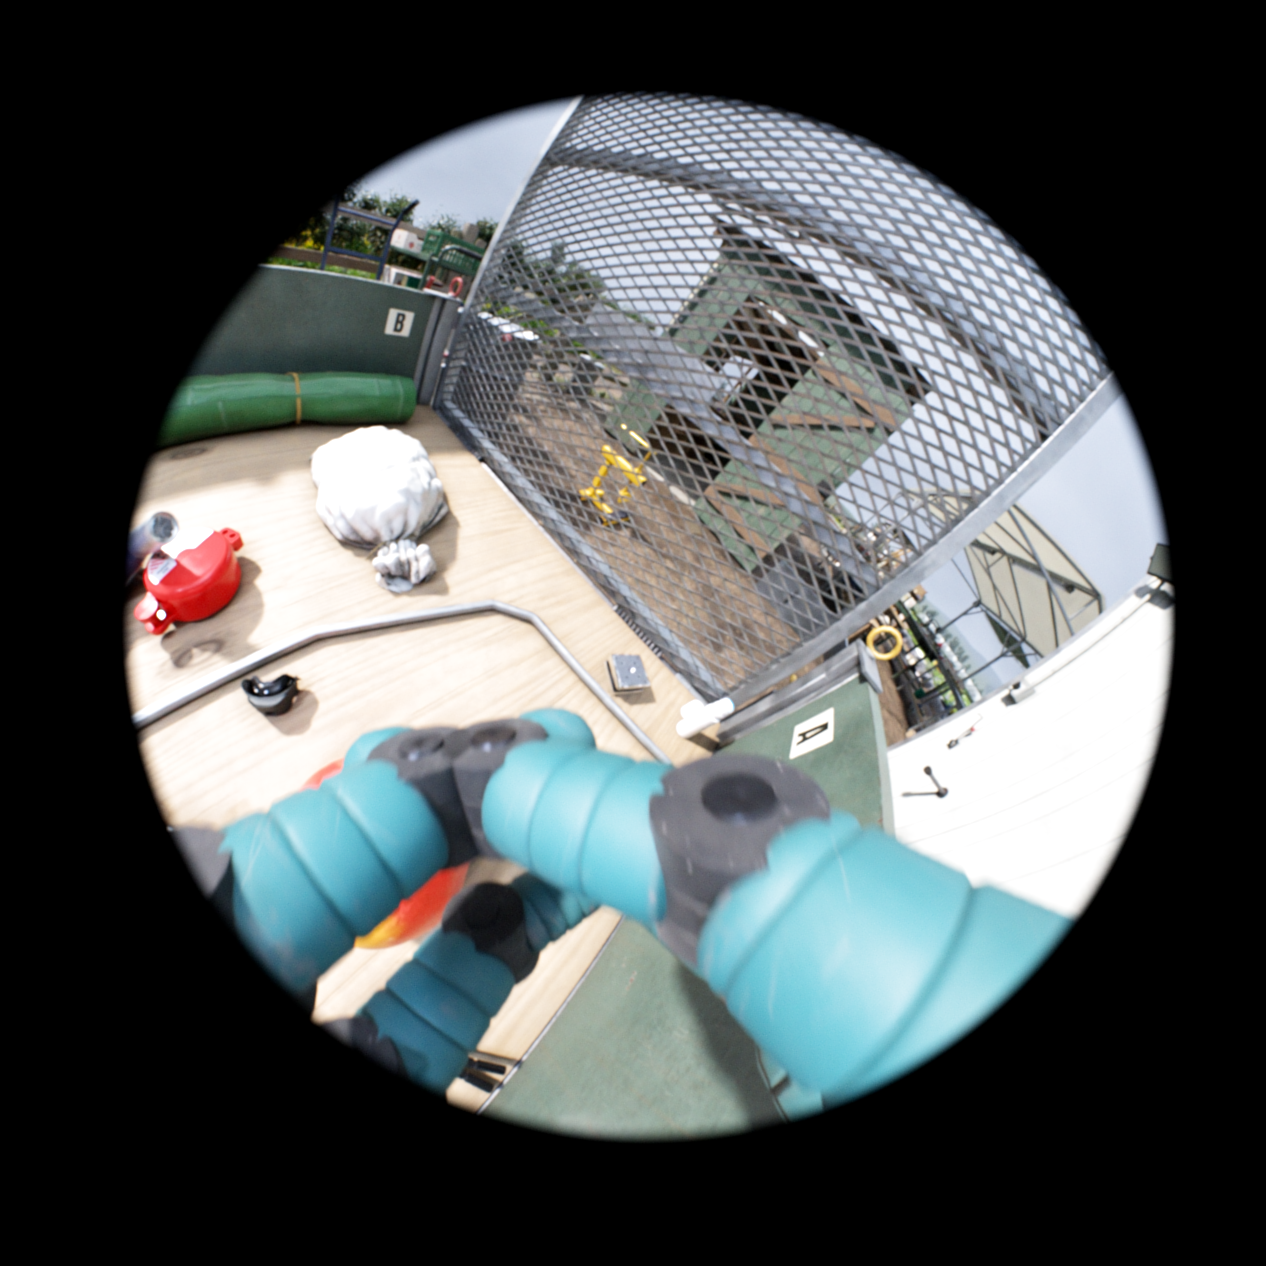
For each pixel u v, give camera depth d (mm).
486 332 550
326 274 242
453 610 397
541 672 441
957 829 815
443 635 381
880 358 1657
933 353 223
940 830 880
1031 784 651
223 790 125
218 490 224
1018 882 457
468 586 450
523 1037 144
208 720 140
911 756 1345
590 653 517
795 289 1697
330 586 306
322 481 329
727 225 253
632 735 464
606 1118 62
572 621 537
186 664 140
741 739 495
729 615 2087
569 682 459
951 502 2871
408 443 432
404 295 397
